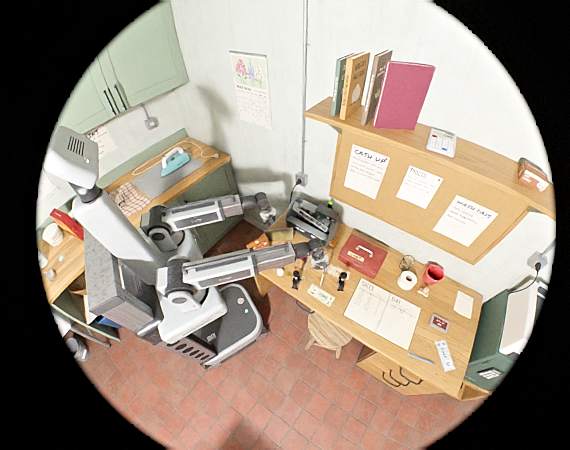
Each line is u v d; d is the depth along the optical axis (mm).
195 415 1449
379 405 1496
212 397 1535
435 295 1270
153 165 1817
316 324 1447
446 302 1240
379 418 1440
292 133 1354
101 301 634
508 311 989
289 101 1212
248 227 2551
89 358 1625
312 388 1585
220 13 1054
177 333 839
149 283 936
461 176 915
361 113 934
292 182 1663
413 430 1363
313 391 1572
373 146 1083
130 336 1789
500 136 736
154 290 933
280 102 1252
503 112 679
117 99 1230
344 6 754
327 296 1279
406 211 1215
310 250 939
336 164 1285
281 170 1647
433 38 668
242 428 1412
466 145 794
